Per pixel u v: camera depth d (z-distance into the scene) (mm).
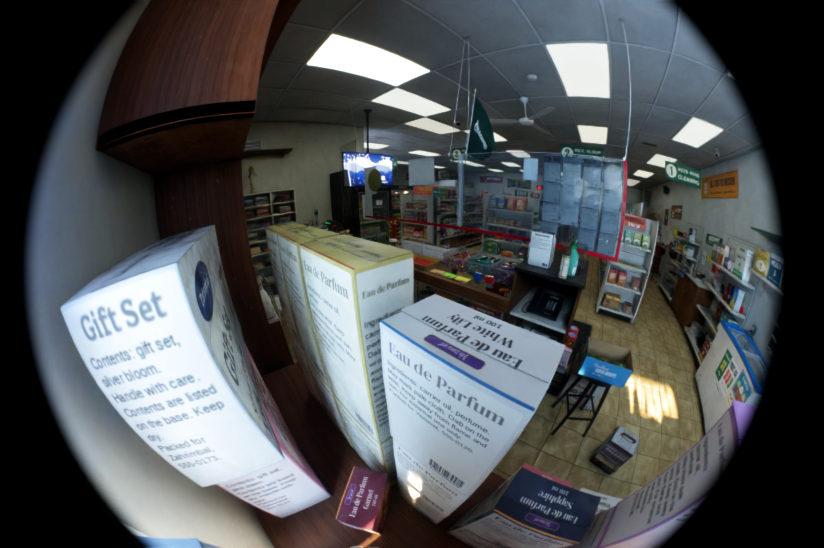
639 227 2080
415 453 131
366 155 3232
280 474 153
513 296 1131
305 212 3676
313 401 435
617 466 565
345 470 280
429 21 955
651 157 2292
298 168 3358
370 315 137
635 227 2137
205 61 101
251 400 148
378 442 186
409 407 115
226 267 405
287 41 987
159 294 67
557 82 1482
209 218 354
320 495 206
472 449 82
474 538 111
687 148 1048
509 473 924
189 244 117
